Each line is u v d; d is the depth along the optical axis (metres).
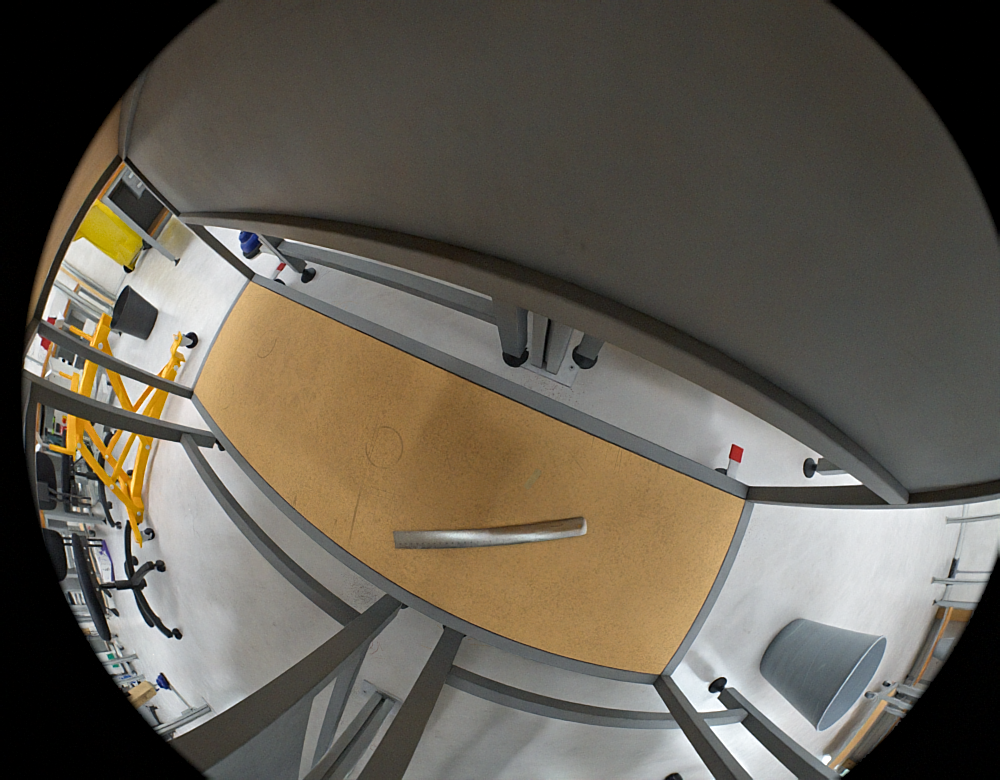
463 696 0.426
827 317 0.076
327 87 0.060
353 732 0.246
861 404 0.095
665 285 0.120
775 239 0.067
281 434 0.452
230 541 0.506
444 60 0.051
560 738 0.378
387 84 0.061
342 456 0.443
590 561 0.397
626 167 0.075
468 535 0.408
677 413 0.596
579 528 0.409
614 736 0.371
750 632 0.437
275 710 0.094
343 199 0.145
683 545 0.397
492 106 0.068
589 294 0.151
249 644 0.410
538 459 0.440
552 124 0.069
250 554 0.502
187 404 0.618
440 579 0.391
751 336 0.116
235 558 0.493
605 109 0.057
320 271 0.721
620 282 0.133
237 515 0.373
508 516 0.418
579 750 0.359
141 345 0.725
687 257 0.098
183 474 0.550
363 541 0.405
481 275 0.161
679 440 0.580
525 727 0.395
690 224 0.083
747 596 0.470
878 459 0.114
